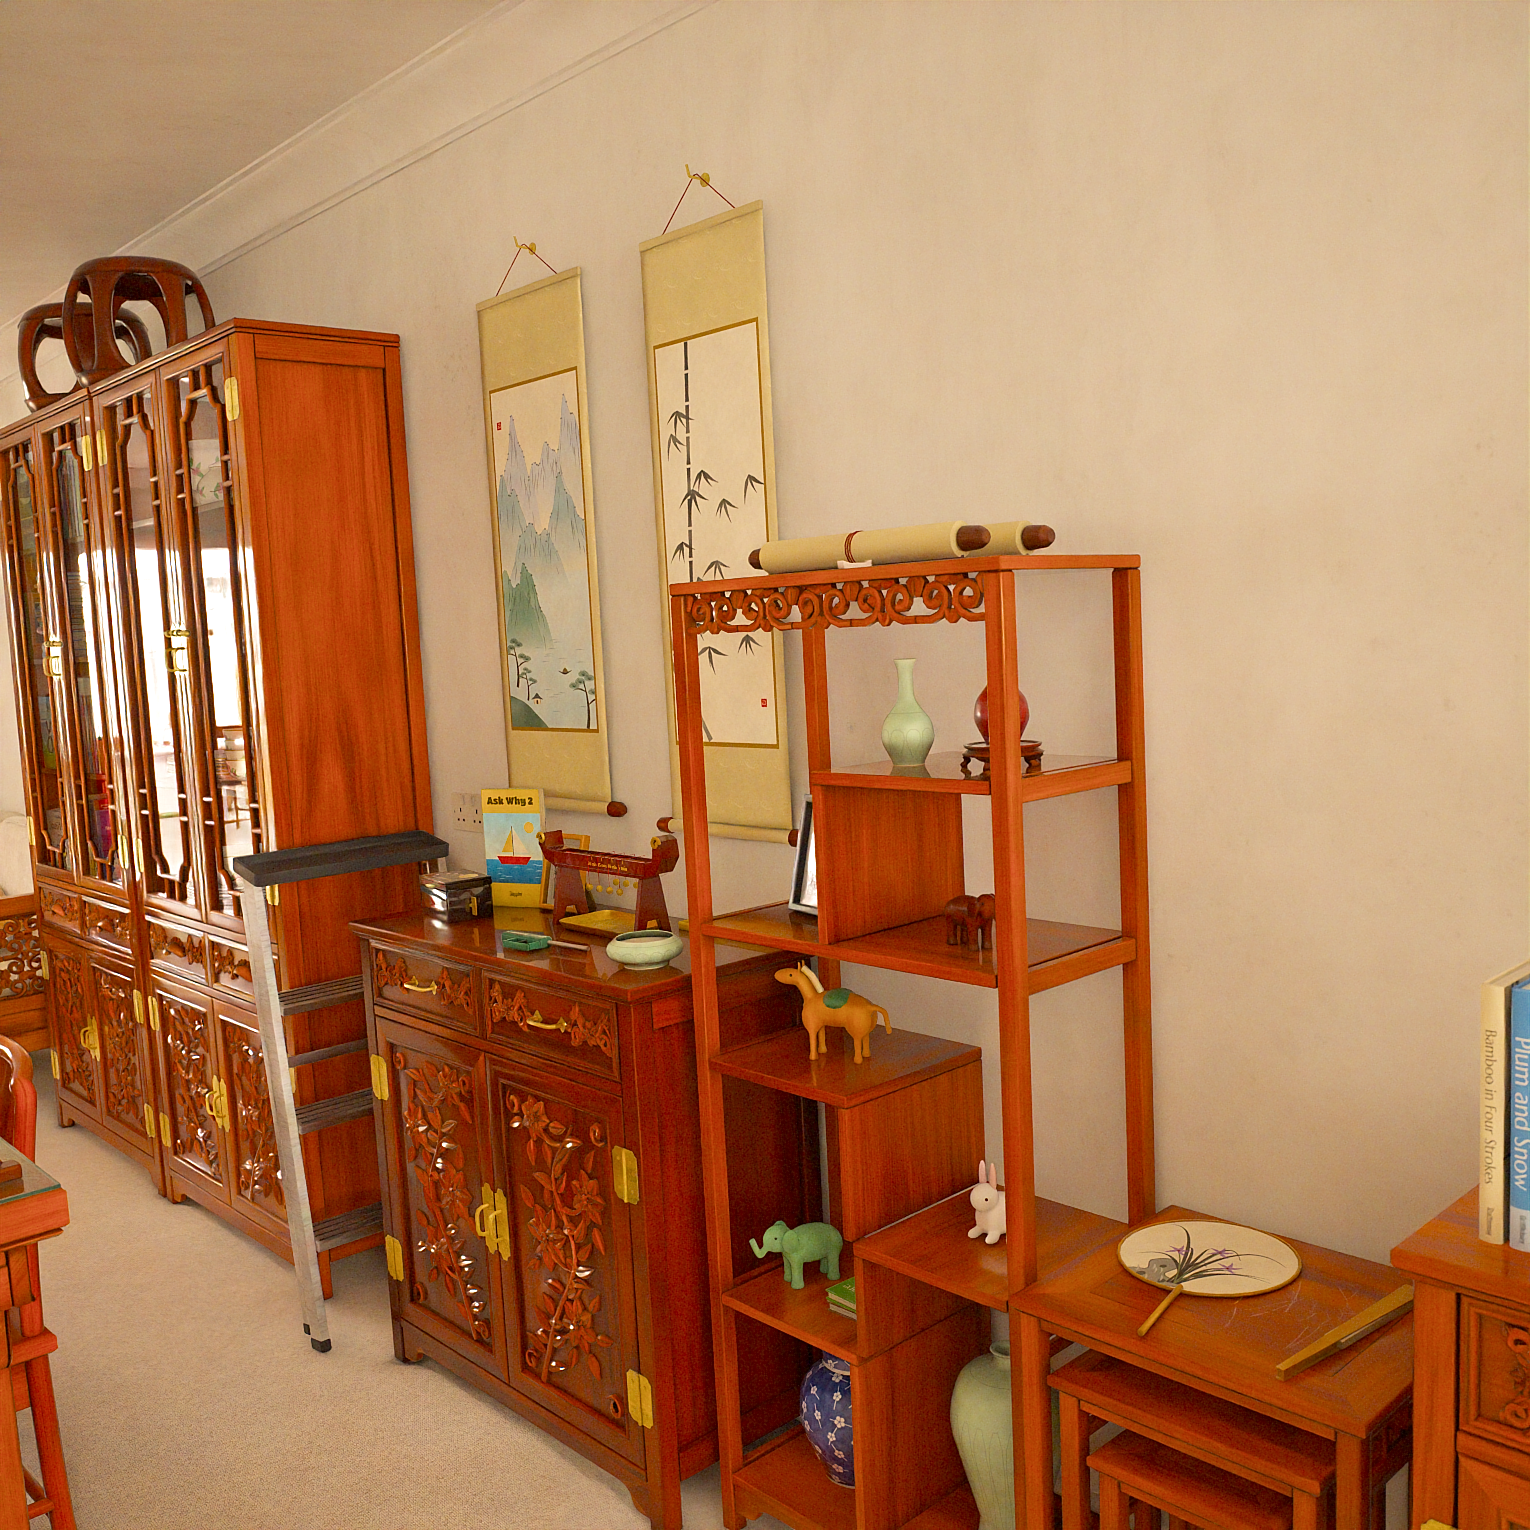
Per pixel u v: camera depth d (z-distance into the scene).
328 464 3.149
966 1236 2.029
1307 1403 1.466
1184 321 1.860
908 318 2.193
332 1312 3.143
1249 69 1.760
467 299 3.061
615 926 2.644
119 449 3.547
